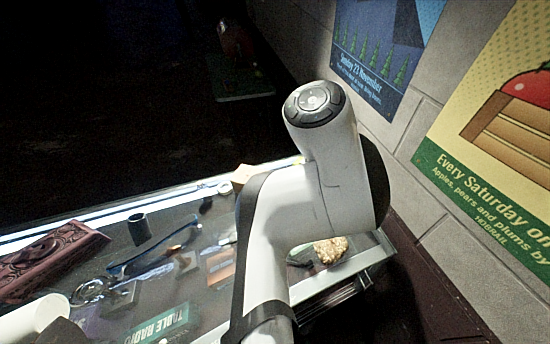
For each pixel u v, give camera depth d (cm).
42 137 226.0
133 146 224.9
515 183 37.7
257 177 24.3
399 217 68.0
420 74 48.3
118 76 317.5
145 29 450.6
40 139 224.1
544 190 35.0
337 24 74.0
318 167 21.1
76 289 59.8
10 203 178.6
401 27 50.3
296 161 90.5
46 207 176.7
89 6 494.0
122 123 248.6
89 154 214.4
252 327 15.1
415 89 50.3
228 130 253.5
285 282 20.3
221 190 79.8
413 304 74.6
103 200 181.5
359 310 128.0
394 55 53.7
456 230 50.3
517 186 37.6
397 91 55.3
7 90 271.9
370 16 58.6
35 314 50.9
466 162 43.7
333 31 77.3
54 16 391.8
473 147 41.8
